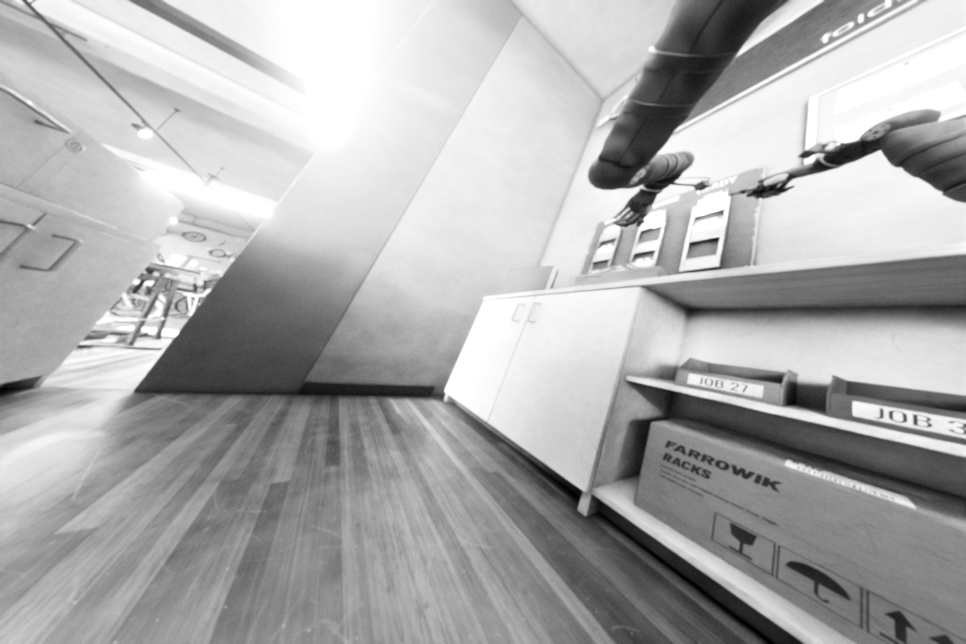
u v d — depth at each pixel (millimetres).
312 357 976
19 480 377
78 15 1960
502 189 1483
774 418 559
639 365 625
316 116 2701
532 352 835
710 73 258
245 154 3628
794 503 352
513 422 755
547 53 1699
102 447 480
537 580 352
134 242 701
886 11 760
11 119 393
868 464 449
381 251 1121
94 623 236
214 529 350
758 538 361
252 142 3325
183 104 2843
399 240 1159
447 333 1285
